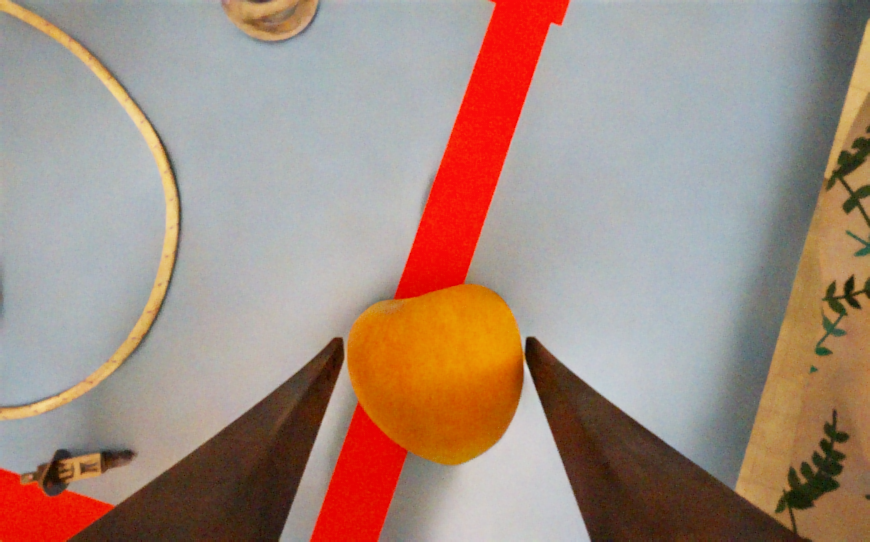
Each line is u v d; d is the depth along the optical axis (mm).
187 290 226
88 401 221
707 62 243
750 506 64
